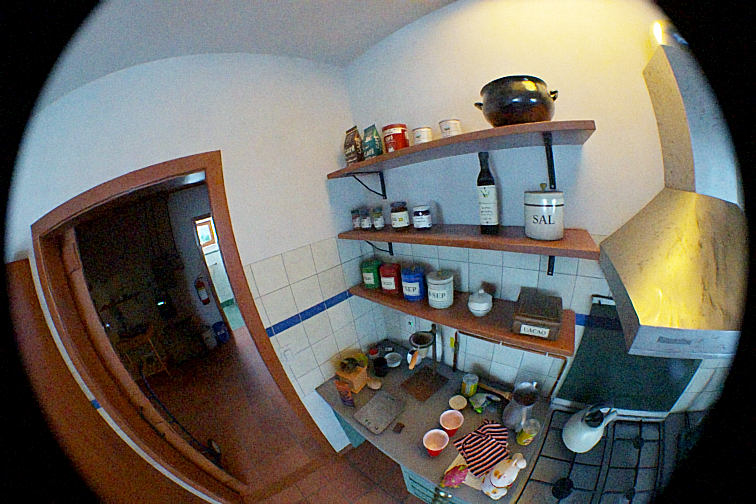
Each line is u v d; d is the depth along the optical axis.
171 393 1.589
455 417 0.683
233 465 0.950
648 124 0.182
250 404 1.730
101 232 1.366
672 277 0.106
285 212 0.889
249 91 0.668
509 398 0.719
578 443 0.320
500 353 0.834
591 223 0.458
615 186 0.359
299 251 0.955
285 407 1.738
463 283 0.902
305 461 1.143
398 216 0.841
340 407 0.901
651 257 0.181
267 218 0.833
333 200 1.059
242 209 0.752
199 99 0.523
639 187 0.287
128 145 0.350
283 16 0.447
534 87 0.328
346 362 1.037
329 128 0.989
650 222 0.229
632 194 0.315
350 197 1.131
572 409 0.512
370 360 1.238
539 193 0.437
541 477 0.318
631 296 0.190
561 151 0.469
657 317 0.112
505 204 0.677
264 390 1.961
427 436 0.609
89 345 0.255
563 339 0.453
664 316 0.101
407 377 1.054
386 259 1.219
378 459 1.166
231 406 1.653
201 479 0.473
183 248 2.556
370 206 1.187
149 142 0.419
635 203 0.313
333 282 1.101
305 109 0.878
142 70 0.268
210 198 0.643
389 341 1.398
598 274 0.466
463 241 0.594
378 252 1.251
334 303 1.114
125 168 0.364
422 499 0.711
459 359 1.026
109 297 1.489
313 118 0.917
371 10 0.516
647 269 0.179
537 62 0.389
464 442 0.598
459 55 0.567
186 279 2.610
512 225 0.679
